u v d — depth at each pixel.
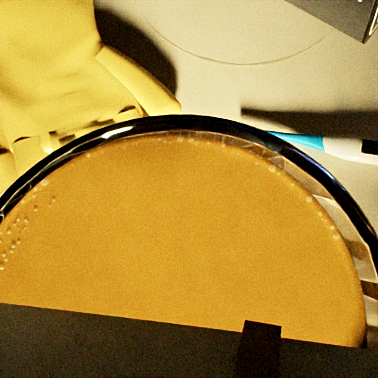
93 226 0.167
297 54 0.662
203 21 0.674
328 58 0.662
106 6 0.679
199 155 0.171
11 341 0.101
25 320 0.107
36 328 0.105
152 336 0.107
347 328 0.178
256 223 0.174
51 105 0.626
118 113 0.624
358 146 0.619
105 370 0.096
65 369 0.095
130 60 0.641
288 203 0.175
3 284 0.163
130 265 0.169
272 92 0.649
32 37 0.649
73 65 0.640
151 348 0.103
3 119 0.623
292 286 0.176
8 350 0.098
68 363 0.096
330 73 0.656
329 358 0.108
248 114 0.642
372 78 0.655
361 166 0.625
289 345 0.110
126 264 0.168
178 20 0.674
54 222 0.165
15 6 0.658
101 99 0.629
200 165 0.171
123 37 0.668
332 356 0.108
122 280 0.168
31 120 0.619
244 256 0.174
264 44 0.666
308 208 0.176
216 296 0.172
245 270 0.174
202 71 0.656
